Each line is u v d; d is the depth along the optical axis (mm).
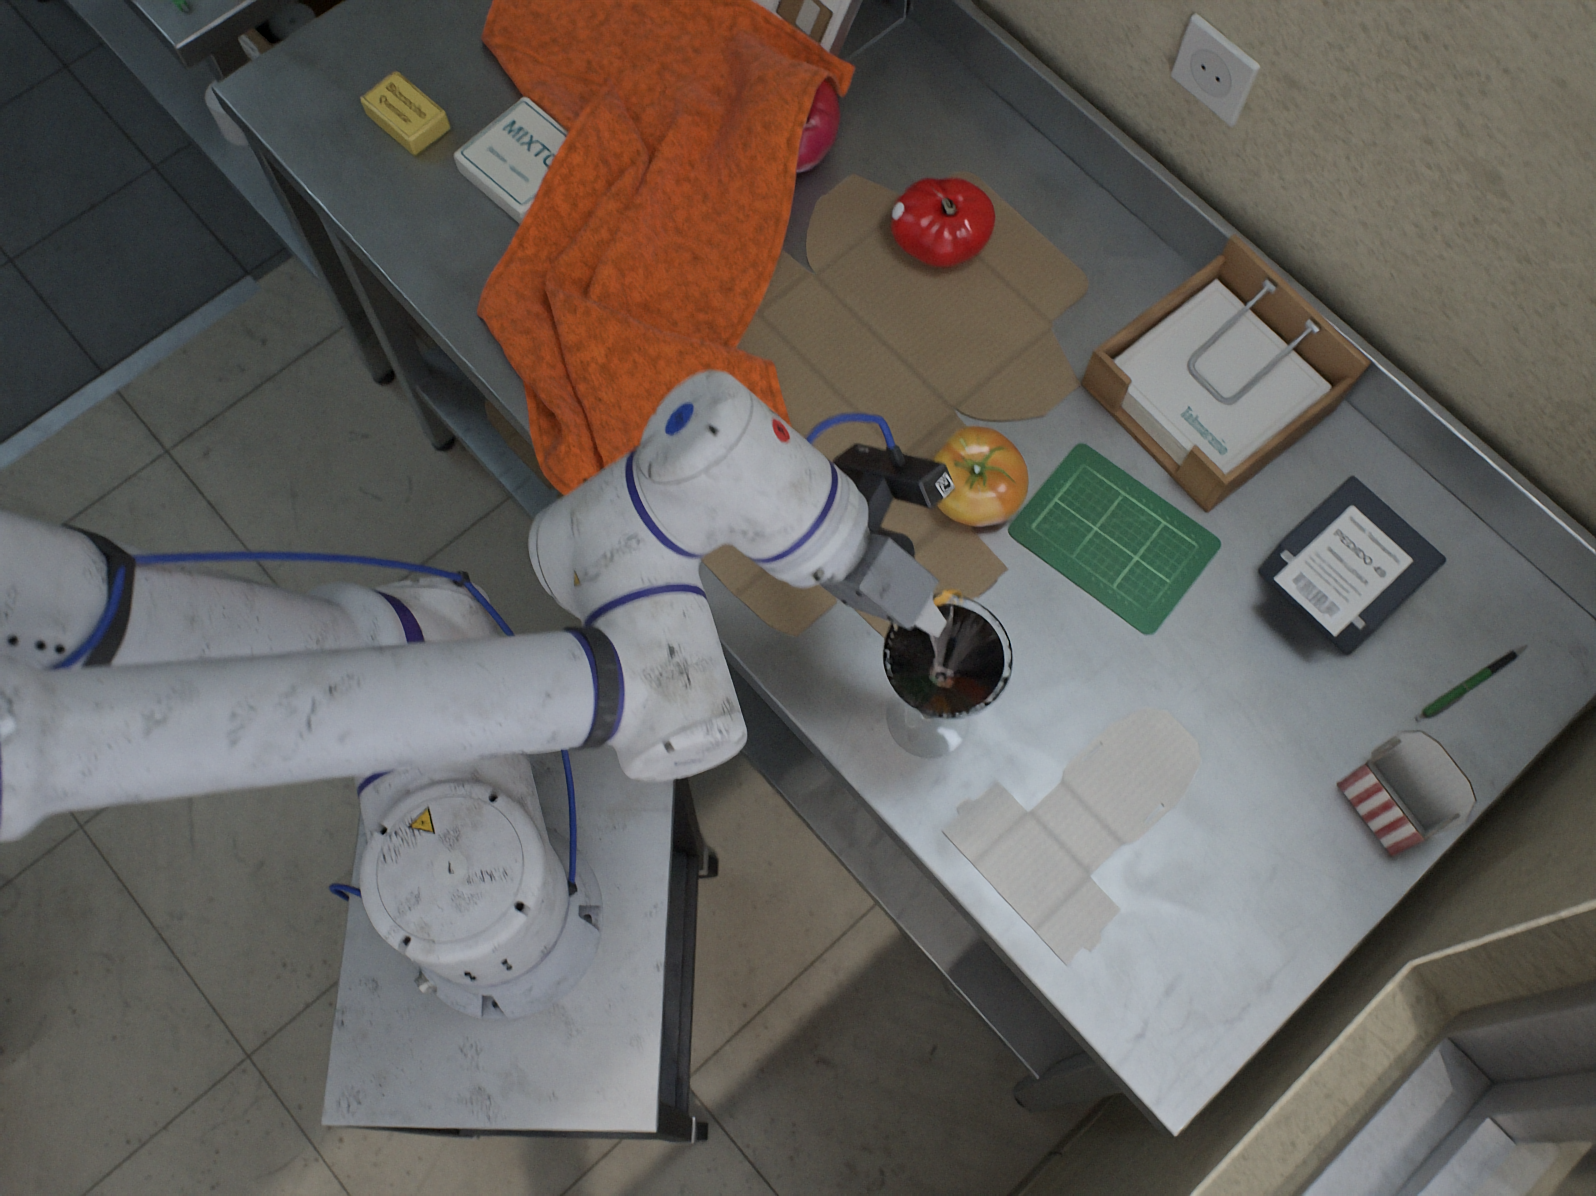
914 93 1711
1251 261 1523
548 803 1592
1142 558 1504
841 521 1162
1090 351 1593
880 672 1461
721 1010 2213
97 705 899
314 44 1726
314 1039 2192
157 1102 2158
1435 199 1346
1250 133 1479
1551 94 1182
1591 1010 1044
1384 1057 1289
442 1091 1487
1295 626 1483
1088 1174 1743
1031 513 1521
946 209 1570
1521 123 1221
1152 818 1410
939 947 2025
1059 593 1493
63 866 2278
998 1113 2166
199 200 2712
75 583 1013
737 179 1625
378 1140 2143
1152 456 1547
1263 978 1360
